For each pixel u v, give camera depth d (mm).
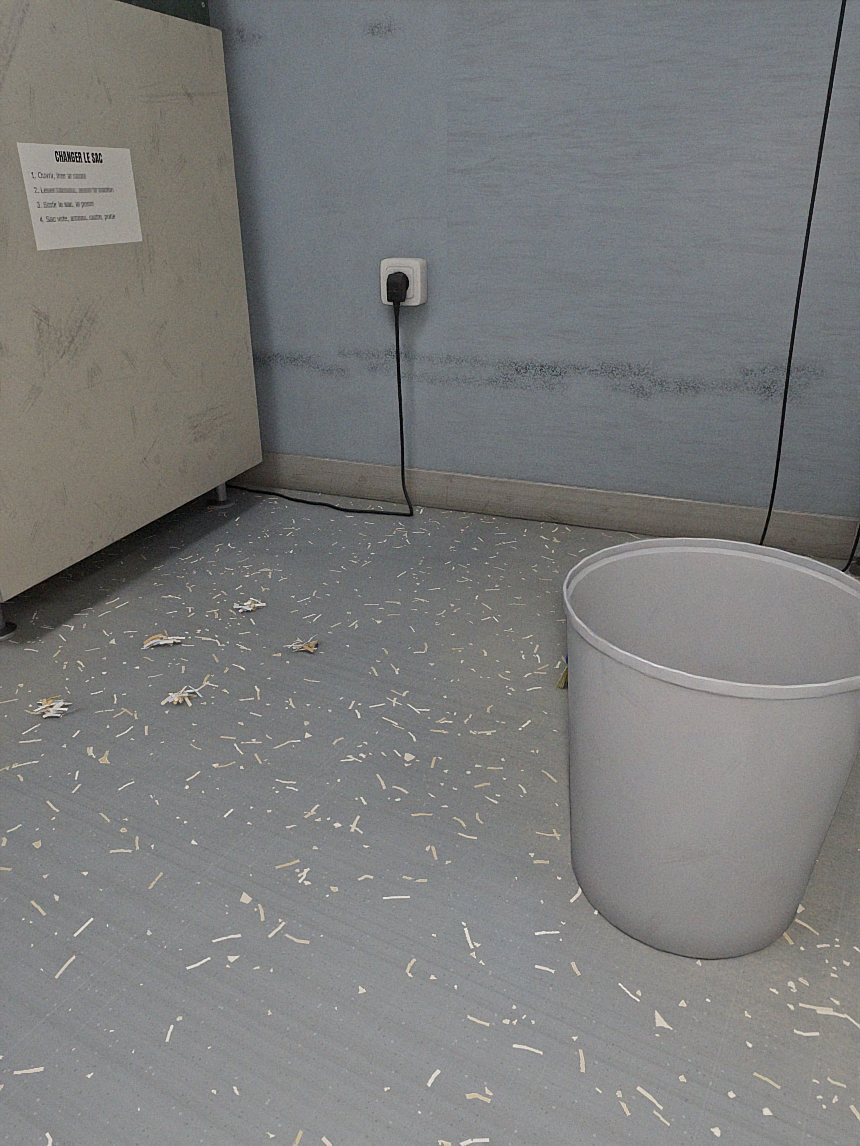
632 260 1427
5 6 1025
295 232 1614
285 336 1711
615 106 1343
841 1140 589
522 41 1352
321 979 709
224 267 1521
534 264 1485
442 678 1141
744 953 725
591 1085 625
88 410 1254
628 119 1344
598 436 1570
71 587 1401
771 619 805
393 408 1693
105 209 1227
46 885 805
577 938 747
